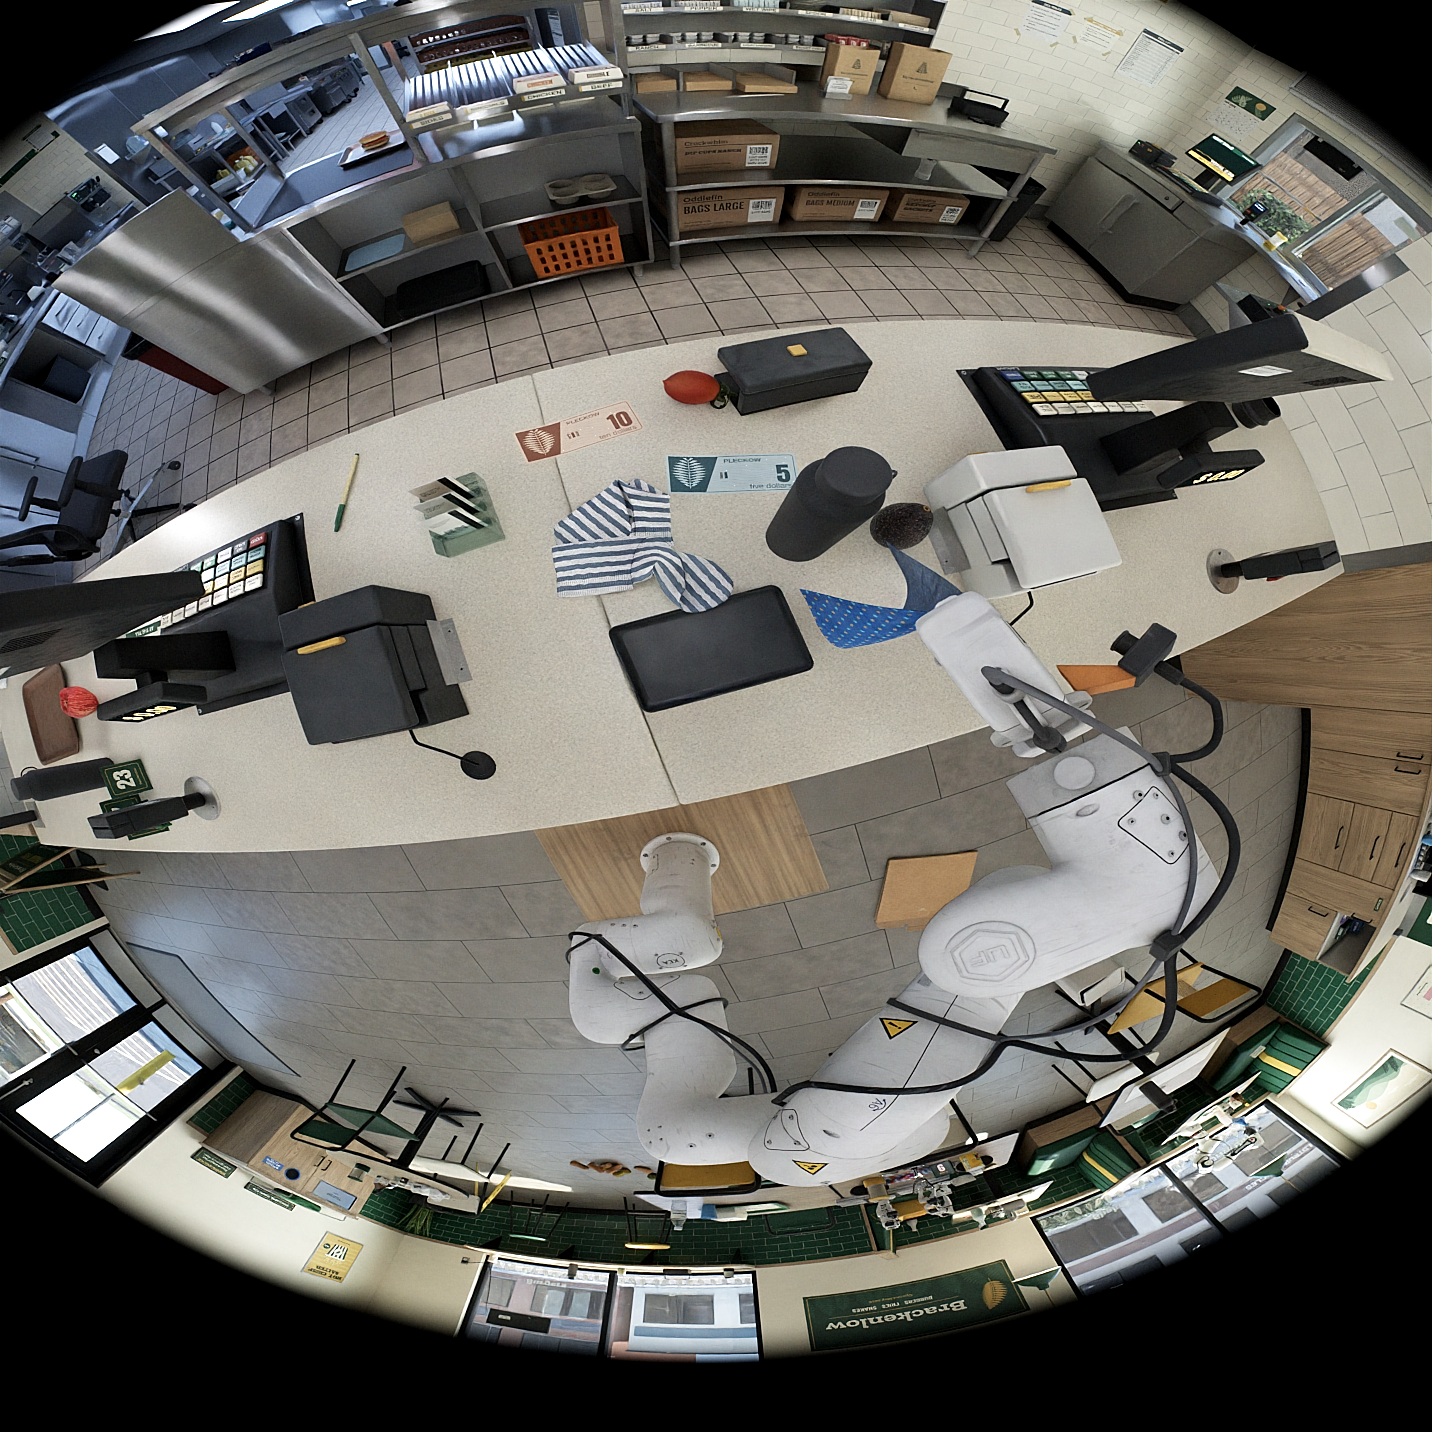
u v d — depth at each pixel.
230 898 1.443
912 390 0.599
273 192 0.653
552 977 1.438
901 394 0.599
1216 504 0.593
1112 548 0.450
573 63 0.450
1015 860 1.457
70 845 0.563
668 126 0.717
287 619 0.458
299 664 0.446
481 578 0.588
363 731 0.443
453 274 1.350
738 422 0.597
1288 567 0.426
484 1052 1.410
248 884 1.449
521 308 1.554
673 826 0.762
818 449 0.595
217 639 0.501
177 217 0.401
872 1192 0.555
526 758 0.579
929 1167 0.648
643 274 1.519
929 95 0.613
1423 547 0.346
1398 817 0.718
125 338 1.571
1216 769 1.464
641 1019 0.352
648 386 0.599
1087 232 1.356
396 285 1.343
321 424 1.535
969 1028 0.181
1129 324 1.562
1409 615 0.461
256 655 0.523
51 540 0.931
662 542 0.572
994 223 1.254
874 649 0.584
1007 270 1.571
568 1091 1.395
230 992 1.405
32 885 0.745
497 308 1.555
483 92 0.475
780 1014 1.428
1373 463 0.411
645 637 0.581
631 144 0.772
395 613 0.489
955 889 1.434
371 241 1.018
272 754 0.578
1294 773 1.456
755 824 0.761
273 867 1.455
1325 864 1.094
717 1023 0.350
